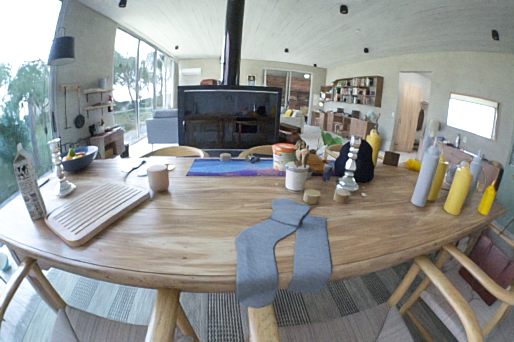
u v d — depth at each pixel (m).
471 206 0.664
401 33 2.732
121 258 0.372
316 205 0.676
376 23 2.684
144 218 0.532
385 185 0.875
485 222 0.531
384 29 2.834
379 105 5.236
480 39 1.381
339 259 0.431
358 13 2.495
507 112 1.509
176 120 3.804
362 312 0.570
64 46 1.200
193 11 2.895
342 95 6.989
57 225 0.386
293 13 3.013
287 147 0.953
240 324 0.910
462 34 1.618
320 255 0.443
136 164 0.959
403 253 0.439
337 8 2.502
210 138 2.426
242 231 0.520
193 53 6.588
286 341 0.486
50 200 0.523
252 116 2.398
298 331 0.522
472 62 2.004
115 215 0.498
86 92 2.262
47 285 0.346
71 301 0.739
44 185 0.624
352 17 2.721
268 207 0.650
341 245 0.479
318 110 9.124
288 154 0.935
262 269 0.399
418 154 3.561
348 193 0.701
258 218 0.587
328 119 7.878
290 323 0.926
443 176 0.674
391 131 4.905
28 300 0.537
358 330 0.505
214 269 0.391
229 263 0.412
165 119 3.760
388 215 0.617
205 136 2.408
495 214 0.572
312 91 8.850
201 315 0.938
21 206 0.429
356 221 0.585
